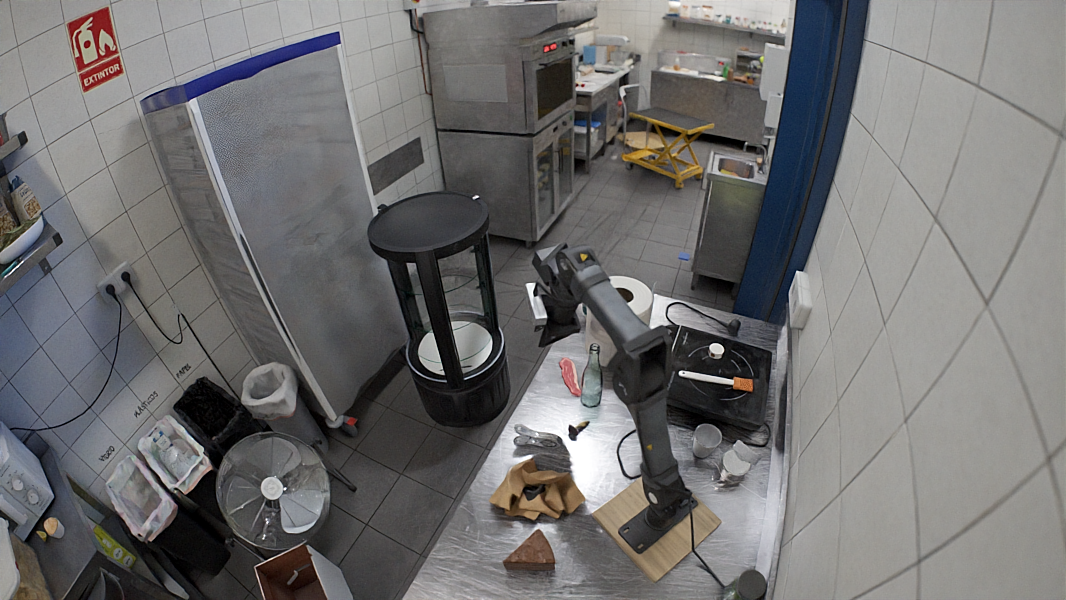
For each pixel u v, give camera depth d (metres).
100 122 0.956
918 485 0.352
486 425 2.128
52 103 0.740
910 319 0.479
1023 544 0.158
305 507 1.487
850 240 0.805
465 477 1.908
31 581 0.474
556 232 3.489
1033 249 0.224
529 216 3.071
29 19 0.510
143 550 1.344
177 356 1.532
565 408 1.156
